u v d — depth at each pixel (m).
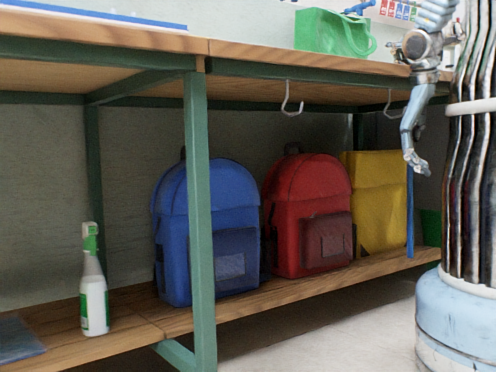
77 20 0.643
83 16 0.661
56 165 1.327
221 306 1.155
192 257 0.842
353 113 1.956
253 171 1.750
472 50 1.019
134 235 1.479
